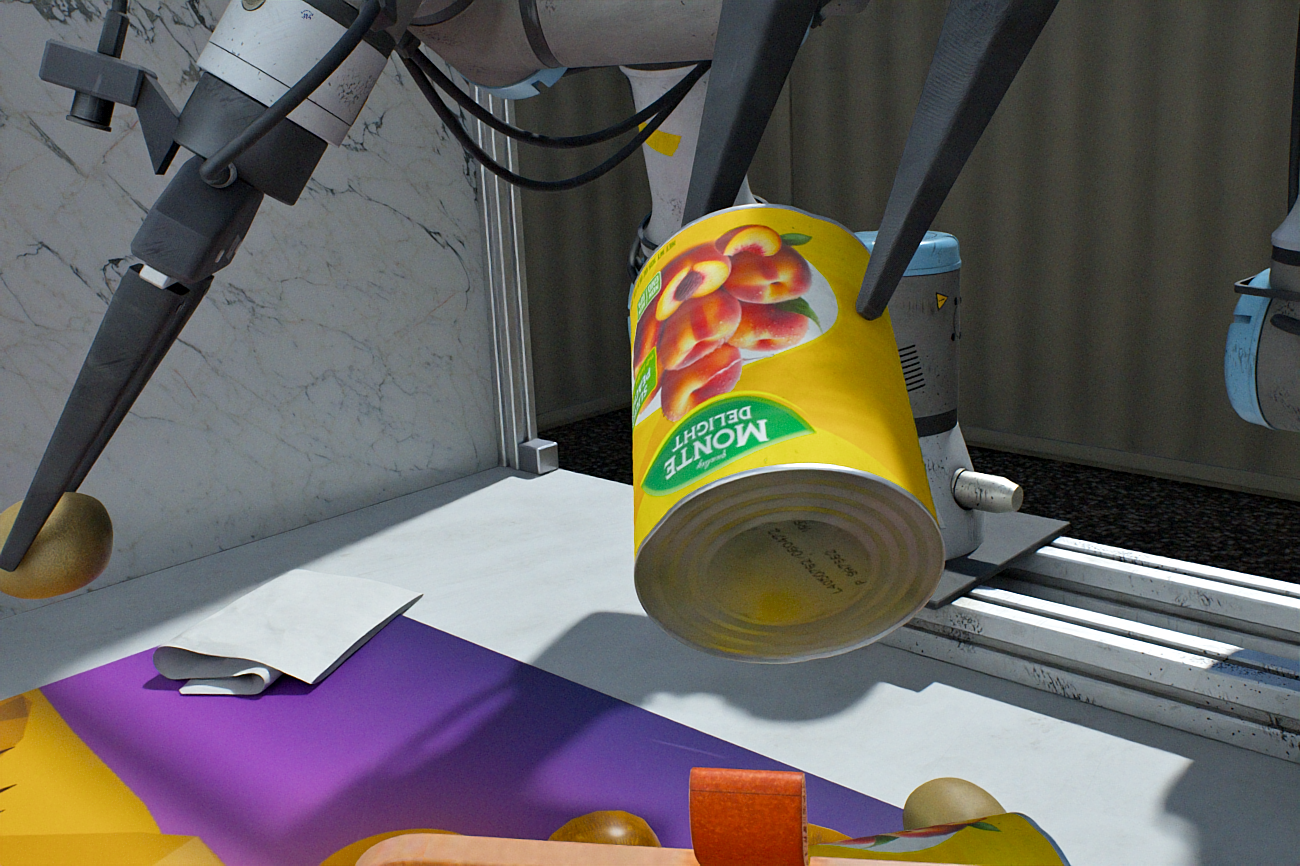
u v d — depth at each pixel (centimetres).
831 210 470.3
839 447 29.2
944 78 33.7
